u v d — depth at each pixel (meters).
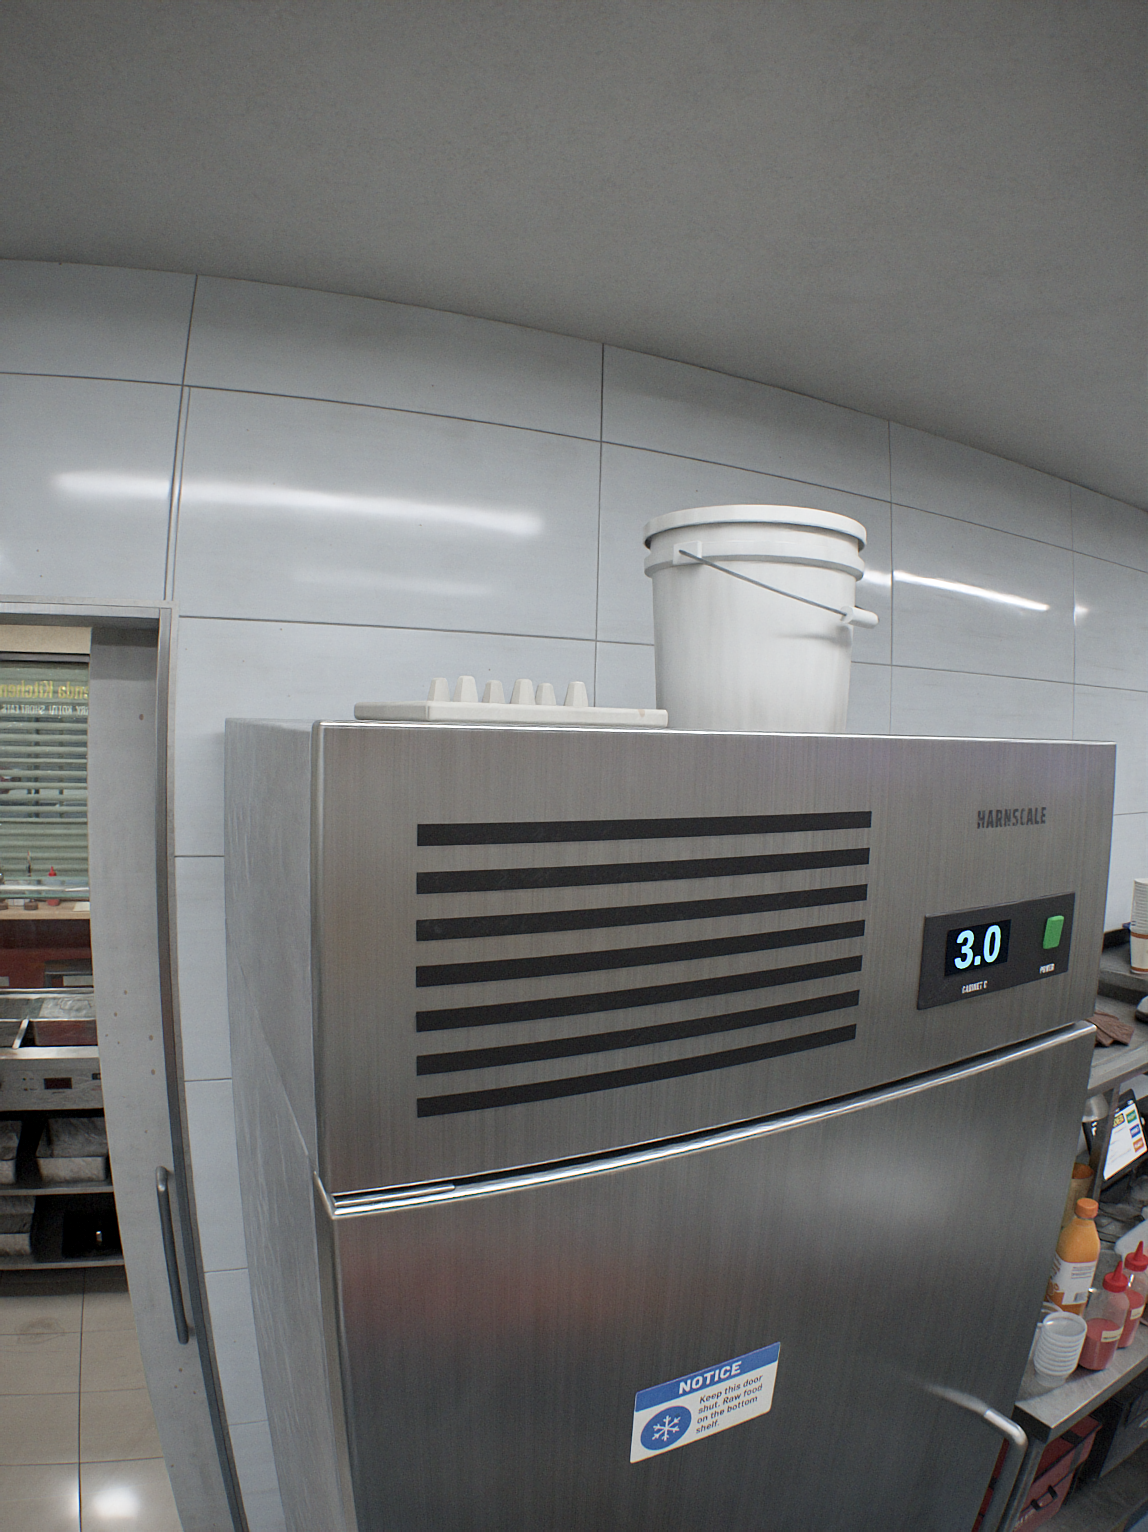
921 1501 0.651
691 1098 0.511
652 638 1.338
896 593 1.555
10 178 0.754
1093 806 0.679
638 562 1.324
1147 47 0.516
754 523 0.774
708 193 0.862
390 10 0.582
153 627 1.139
